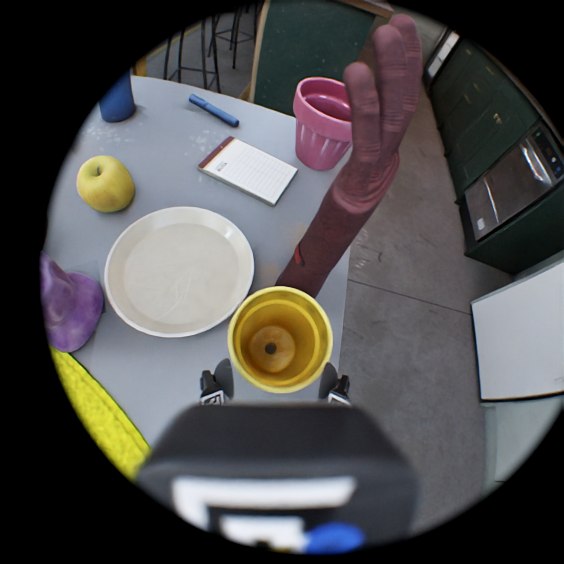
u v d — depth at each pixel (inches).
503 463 36.37
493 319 49.12
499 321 47.55
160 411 9.81
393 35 4.18
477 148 68.09
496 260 64.84
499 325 47.29
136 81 17.91
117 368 9.92
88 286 10.14
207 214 13.86
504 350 44.54
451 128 84.46
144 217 12.50
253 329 11.71
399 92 4.87
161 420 9.67
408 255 58.84
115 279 11.03
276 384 9.29
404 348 47.81
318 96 17.35
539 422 33.24
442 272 60.04
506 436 38.39
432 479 38.30
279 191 16.61
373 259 54.98
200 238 13.64
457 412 45.26
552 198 43.38
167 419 9.77
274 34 33.25
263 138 18.91
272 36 33.54
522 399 42.80
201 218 13.88
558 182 41.20
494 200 58.16
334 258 9.06
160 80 18.71
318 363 9.55
